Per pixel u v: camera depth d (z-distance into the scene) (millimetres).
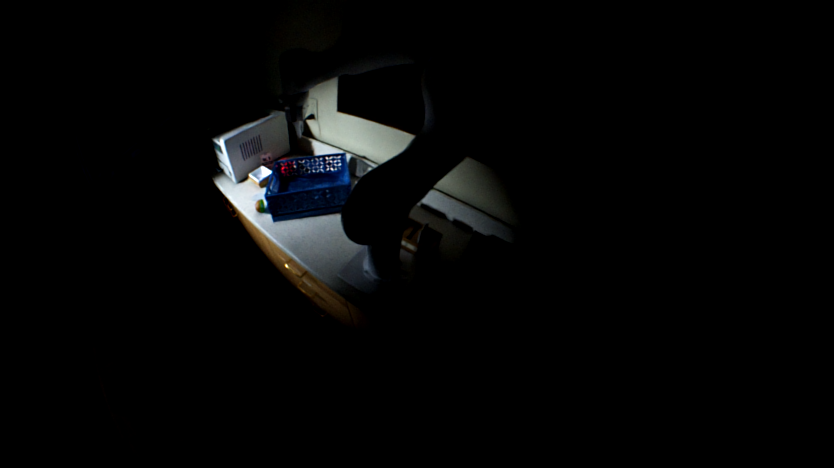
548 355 574
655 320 491
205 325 924
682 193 243
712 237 220
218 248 1359
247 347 987
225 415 601
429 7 424
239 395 749
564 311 704
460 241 837
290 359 1057
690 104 182
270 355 1021
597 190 515
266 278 1365
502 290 708
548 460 516
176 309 849
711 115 128
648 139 389
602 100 255
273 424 726
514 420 979
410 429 958
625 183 509
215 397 644
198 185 1734
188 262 1141
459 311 633
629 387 441
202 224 1435
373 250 537
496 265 778
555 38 363
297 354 1095
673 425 163
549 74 442
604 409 453
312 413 874
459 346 561
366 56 246
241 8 480
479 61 233
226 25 583
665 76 186
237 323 1059
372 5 332
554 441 586
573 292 761
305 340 1175
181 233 1265
